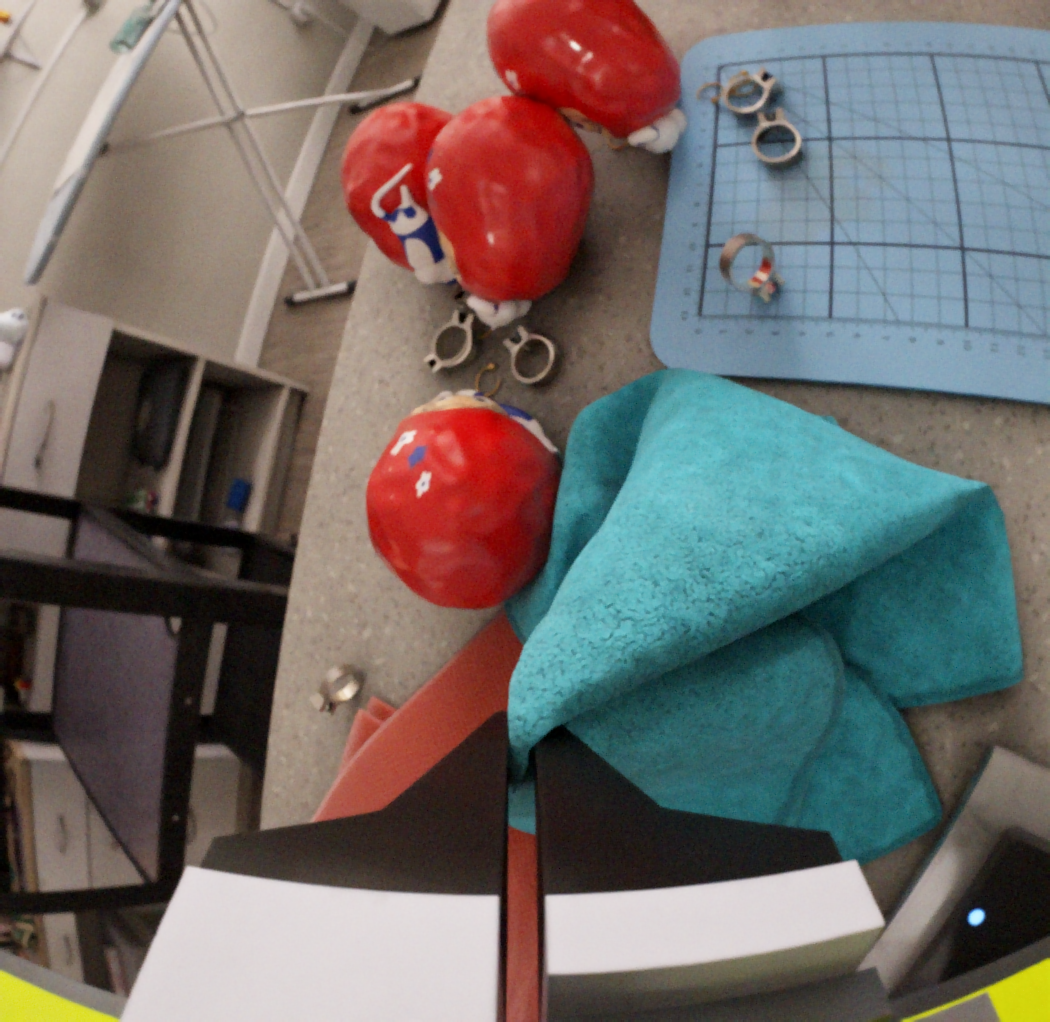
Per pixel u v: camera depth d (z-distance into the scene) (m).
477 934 0.062
